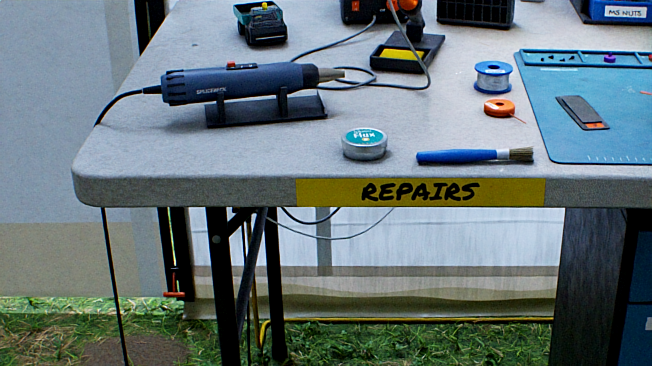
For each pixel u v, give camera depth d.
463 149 1.150
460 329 2.152
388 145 1.195
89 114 1.940
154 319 2.158
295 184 1.128
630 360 1.402
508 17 1.584
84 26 1.846
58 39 1.857
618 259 1.342
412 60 1.400
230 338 1.354
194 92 1.215
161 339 2.093
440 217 2.089
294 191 1.133
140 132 1.220
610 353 1.404
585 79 1.401
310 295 2.178
